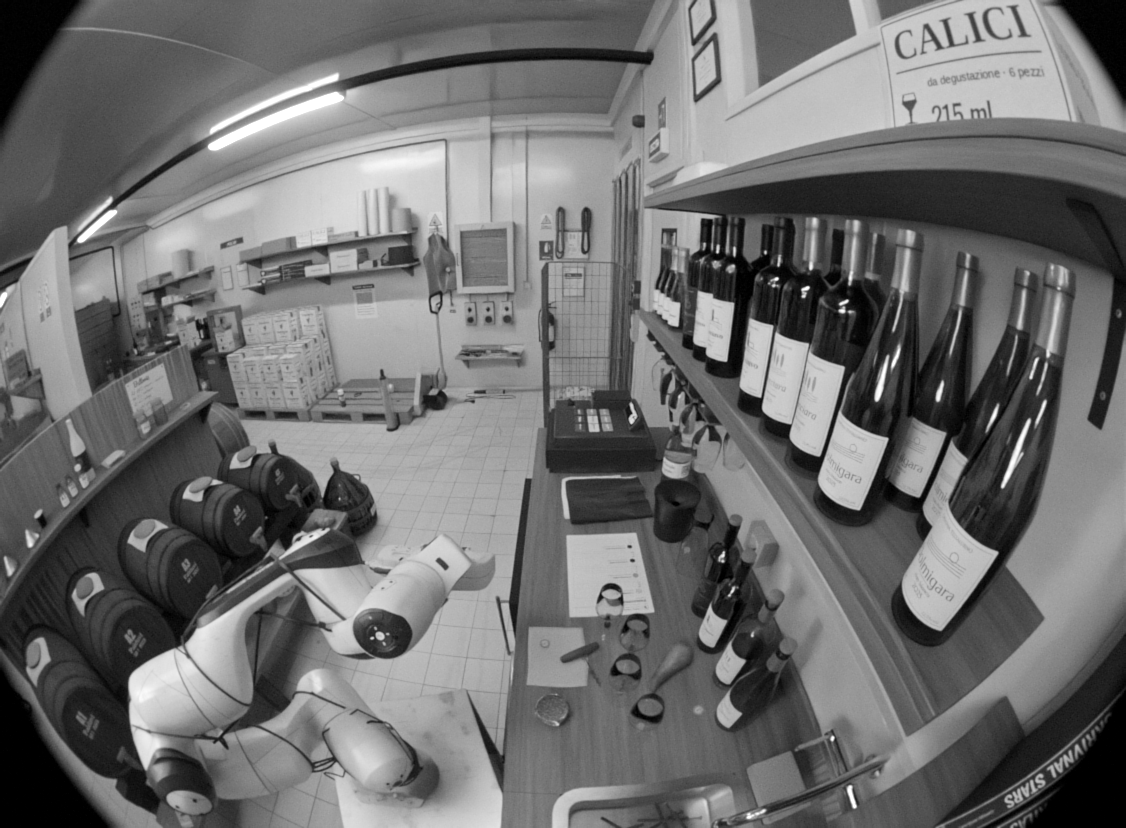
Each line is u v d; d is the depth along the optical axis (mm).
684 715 603
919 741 228
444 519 2480
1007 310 236
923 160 160
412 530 2358
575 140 3424
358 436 3452
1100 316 94
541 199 3674
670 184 1785
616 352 3136
